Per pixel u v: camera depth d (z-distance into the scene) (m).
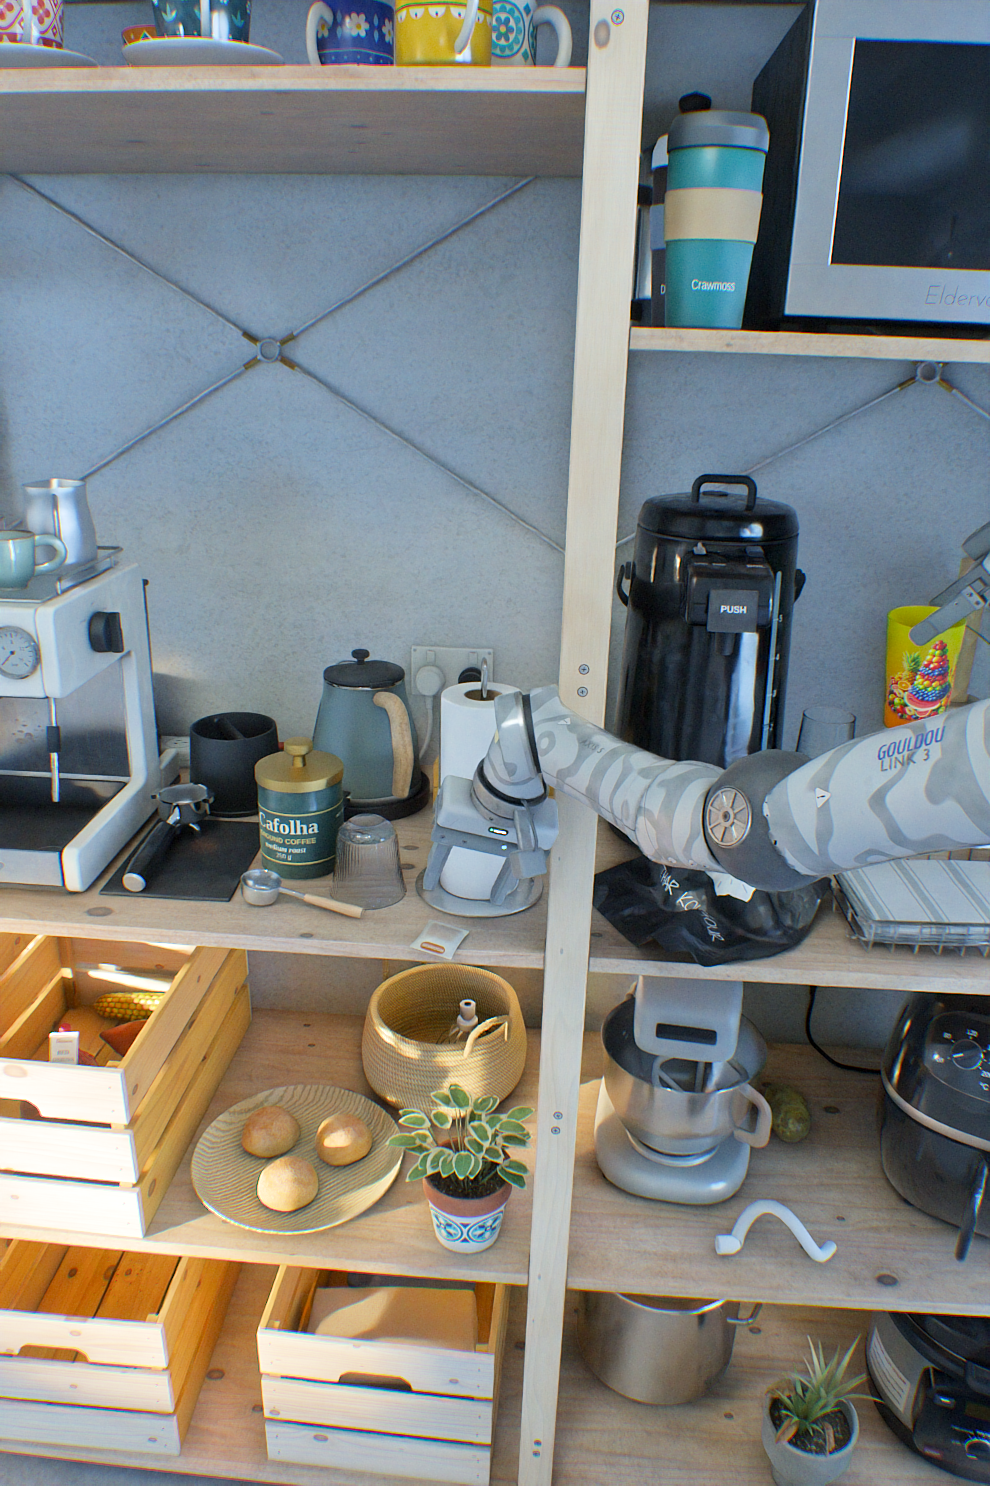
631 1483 1.449
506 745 0.906
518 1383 1.591
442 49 0.845
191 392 1.437
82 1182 1.297
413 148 1.115
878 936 1.133
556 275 1.351
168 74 0.848
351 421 1.435
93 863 1.210
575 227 1.329
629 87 0.826
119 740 1.338
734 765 0.698
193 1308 1.516
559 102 0.870
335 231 1.352
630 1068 1.497
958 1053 1.231
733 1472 1.465
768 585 1.128
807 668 1.508
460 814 0.974
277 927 1.150
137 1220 1.299
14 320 1.420
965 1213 1.212
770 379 1.376
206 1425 1.511
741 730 1.259
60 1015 1.710
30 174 1.353
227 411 1.443
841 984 1.100
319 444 1.450
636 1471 1.465
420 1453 1.428
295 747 1.223
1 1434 1.474
